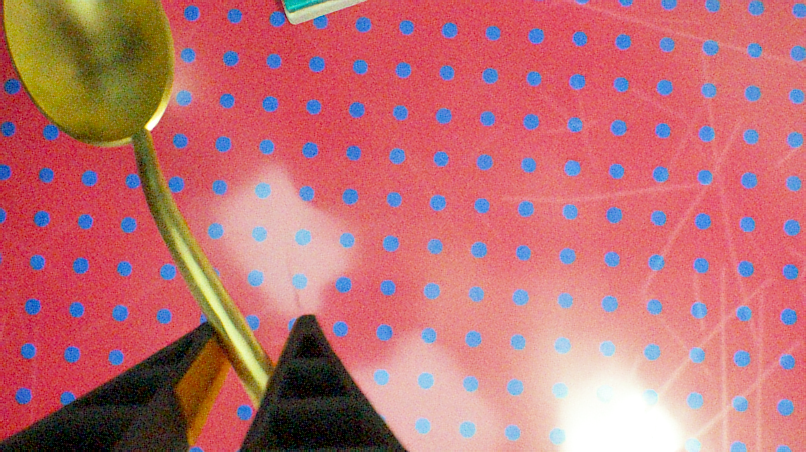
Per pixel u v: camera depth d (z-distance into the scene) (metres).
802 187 0.376
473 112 0.381
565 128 0.380
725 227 0.376
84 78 0.182
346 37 0.385
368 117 0.382
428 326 0.374
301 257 0.377
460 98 0.382
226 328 0.136
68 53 0.184
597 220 0.377
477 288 0.375
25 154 0.383
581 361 0.372
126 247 0.379
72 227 0.380
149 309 0.376
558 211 0.377
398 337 0.374
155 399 0.112
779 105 0.379
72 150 0.382
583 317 0.373
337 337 0.374
